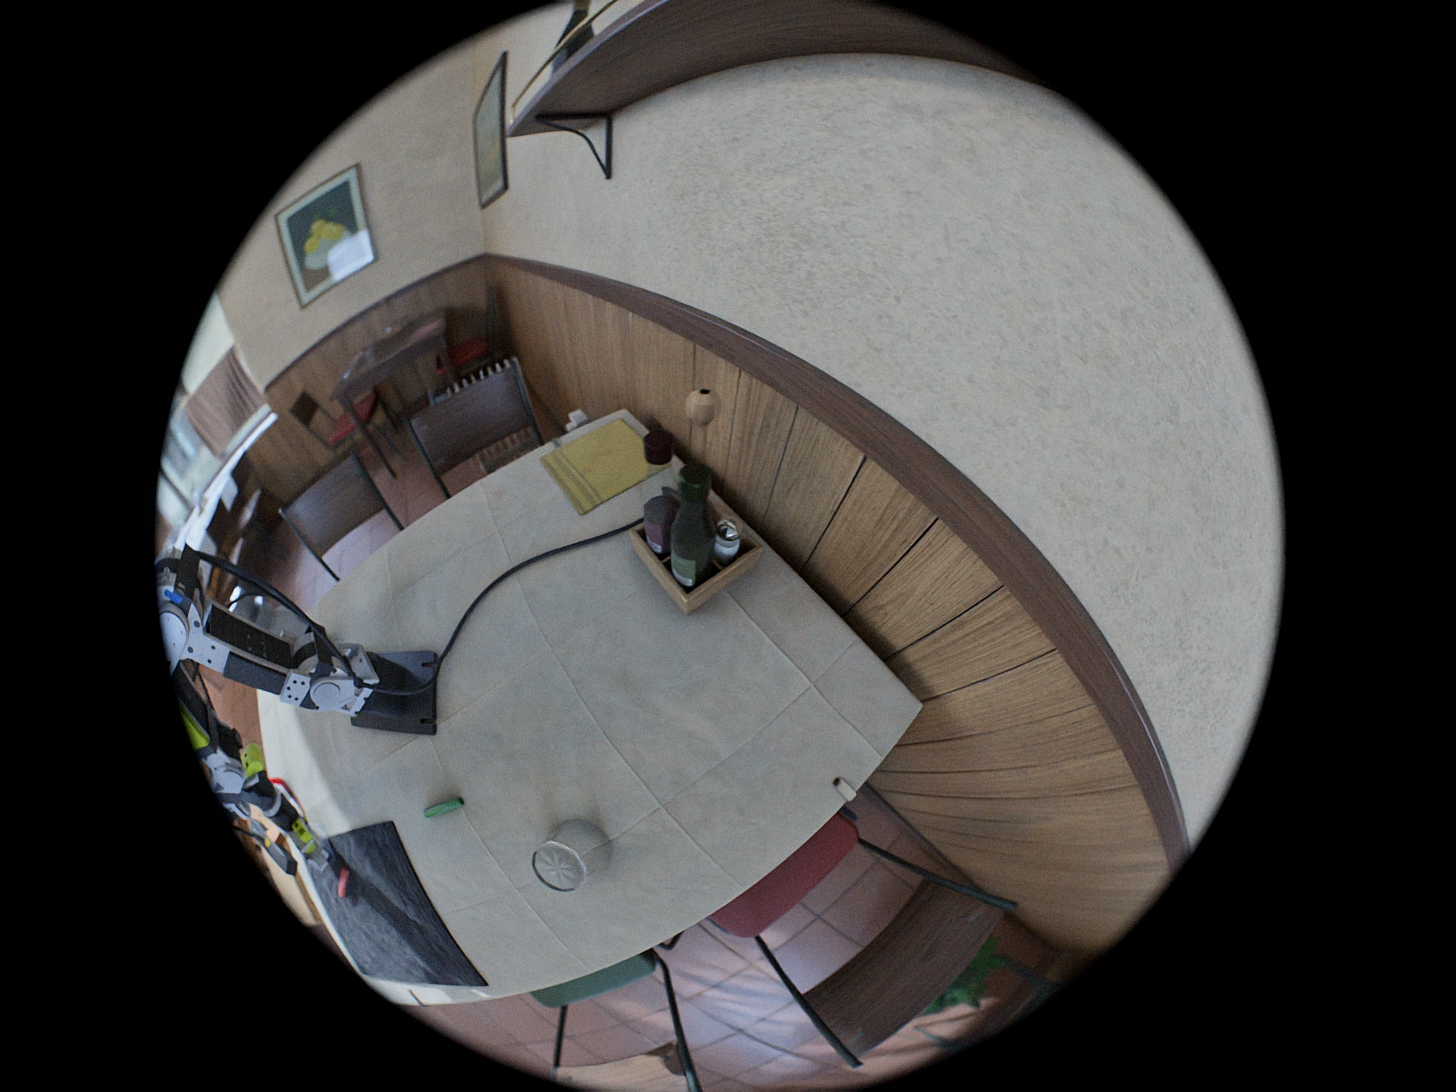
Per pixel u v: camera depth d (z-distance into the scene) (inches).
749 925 14.65
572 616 17.17
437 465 27.12
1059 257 3.48
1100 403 4.81
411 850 7.50
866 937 21.34
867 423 11.99
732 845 11.46
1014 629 10.83
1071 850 8.03
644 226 14.79
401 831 7.95
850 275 9.28
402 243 34.50
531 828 10.58
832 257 9.25
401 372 60.54
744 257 12.02
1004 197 3.46
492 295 52.13
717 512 20.07
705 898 9.68
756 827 12.04
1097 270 2.72
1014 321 5.92
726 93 5.36
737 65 3.68
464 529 19.40
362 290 34.65
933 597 14.32
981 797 16.30
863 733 14.89
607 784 12.62
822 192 7.45
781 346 13.93
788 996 15.28
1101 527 6.20
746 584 19.31
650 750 13.85
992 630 11.92
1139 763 4.33
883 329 9.77
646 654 16.53
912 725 20.35
